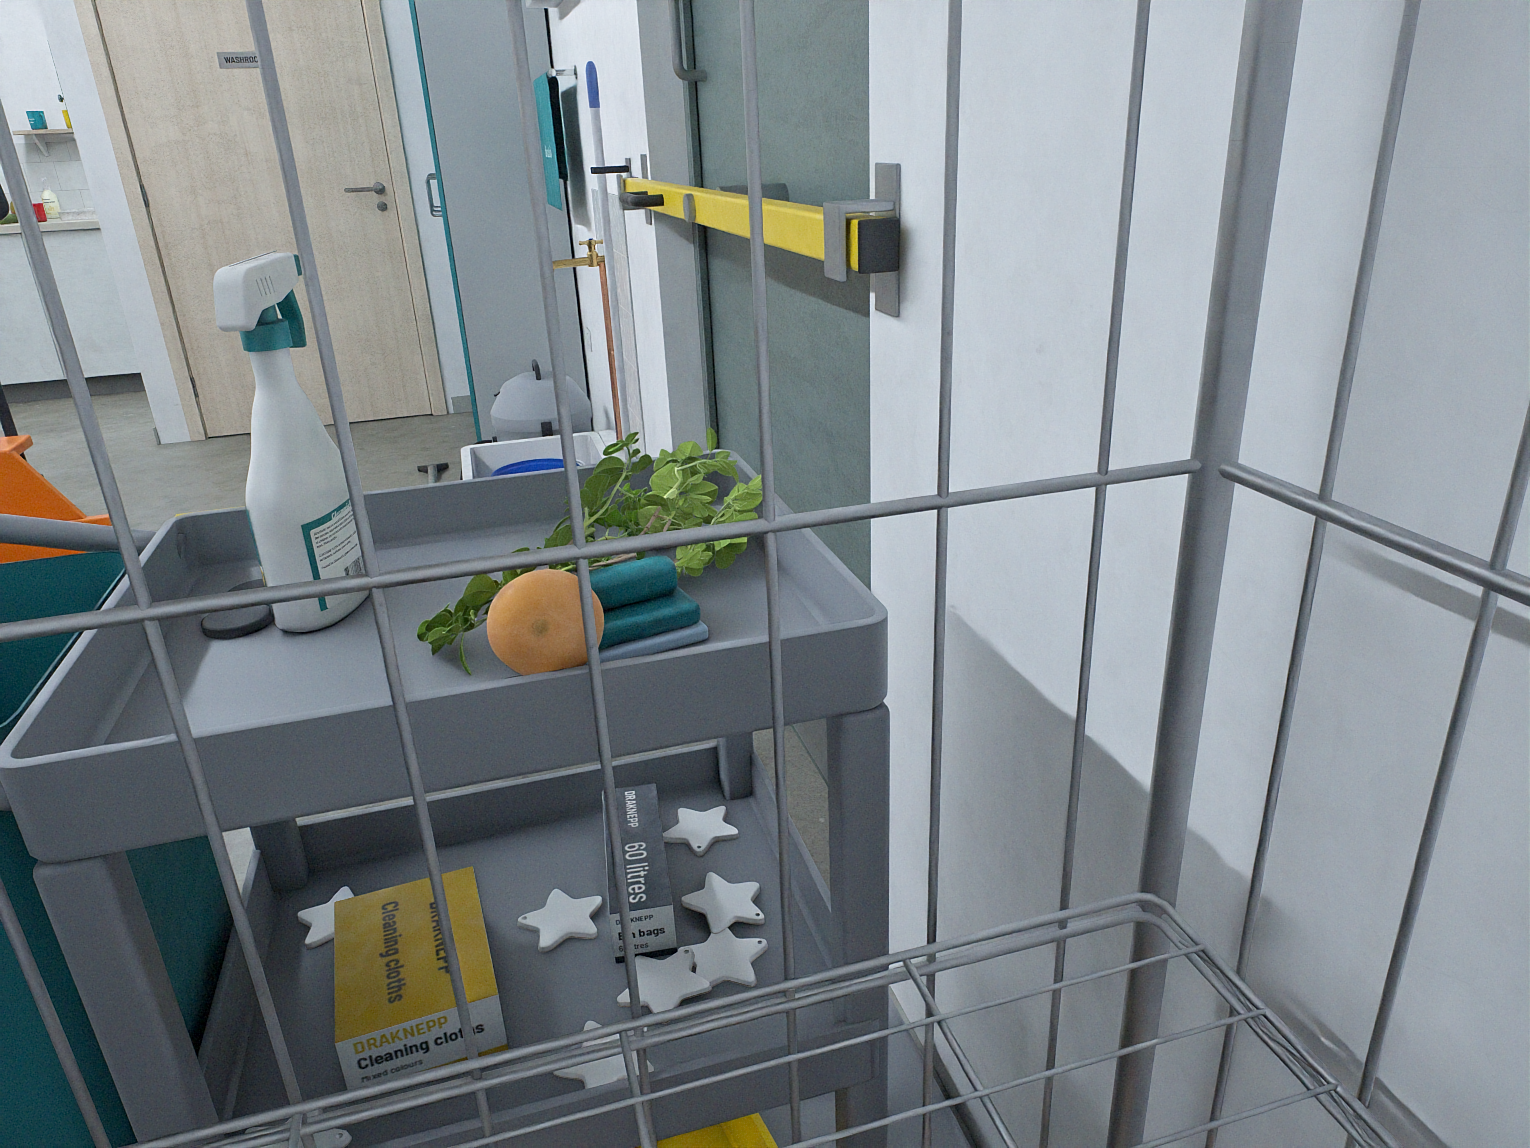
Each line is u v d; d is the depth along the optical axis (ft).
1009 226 2.784
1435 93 1.546
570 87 11.112
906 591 3.894
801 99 5.223
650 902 2.982
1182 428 2.218
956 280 3.128
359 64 14.499
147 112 14.024
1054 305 2.629
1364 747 1.864
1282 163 1.847
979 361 3.062
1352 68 1.678
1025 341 2.792
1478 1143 1.751
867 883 2.401
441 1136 2.316
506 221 12.704
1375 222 1.435
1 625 1.376
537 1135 2.393
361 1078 2.602
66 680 2.076
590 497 2.729
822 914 3.020
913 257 3.398
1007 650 3.164
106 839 1.853
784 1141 3.792
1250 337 1.719
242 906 1.625
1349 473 1.805
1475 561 1.361
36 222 1.229
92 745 2.139
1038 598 2.931
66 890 1.873
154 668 2.468
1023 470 2.906
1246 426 2.032
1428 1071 1.832
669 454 3.217
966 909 3.787
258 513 2.477
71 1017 2.144
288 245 15.072
